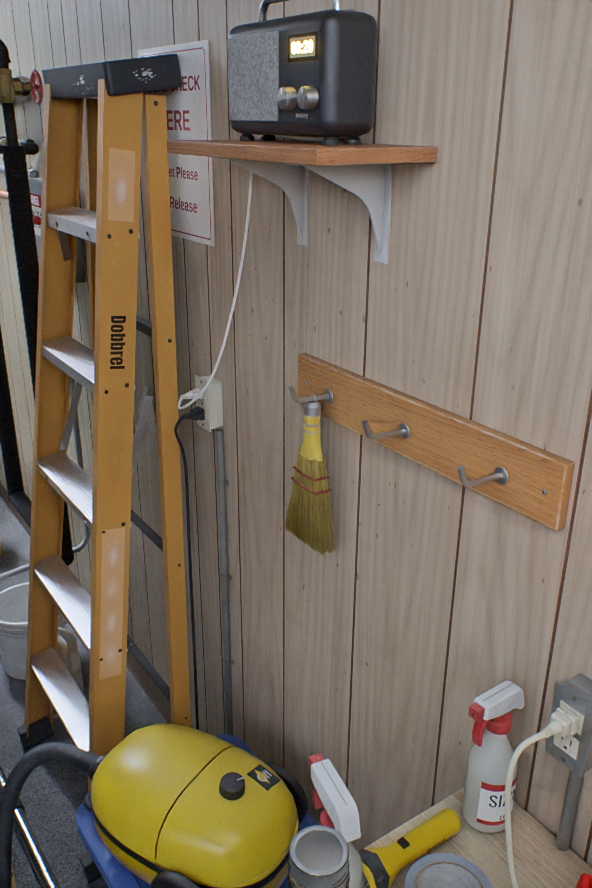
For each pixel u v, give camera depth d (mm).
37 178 2158
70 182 1781
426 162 1000
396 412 1156
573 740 961
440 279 1048
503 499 1014
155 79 1461
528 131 885
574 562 962
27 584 2689
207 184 1504
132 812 1409
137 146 1492
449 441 1075
